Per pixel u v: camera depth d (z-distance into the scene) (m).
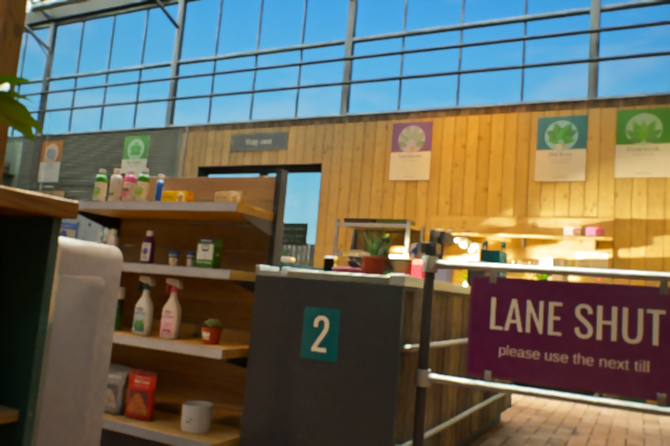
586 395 5.812
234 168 8.483
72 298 1.708
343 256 7.358
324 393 2.316
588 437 3.864
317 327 2.368
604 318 1.986
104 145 9.508
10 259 1.194
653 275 1.930
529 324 2.088
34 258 1.163
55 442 1.674
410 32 7.389
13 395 1.136
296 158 7.862
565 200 6.292
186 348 2.498
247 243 2.817
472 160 6.800
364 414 2.231
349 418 2.256
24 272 1.170
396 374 2.198
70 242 1.709
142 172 2.876
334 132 7.660
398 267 2.850
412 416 2.367
